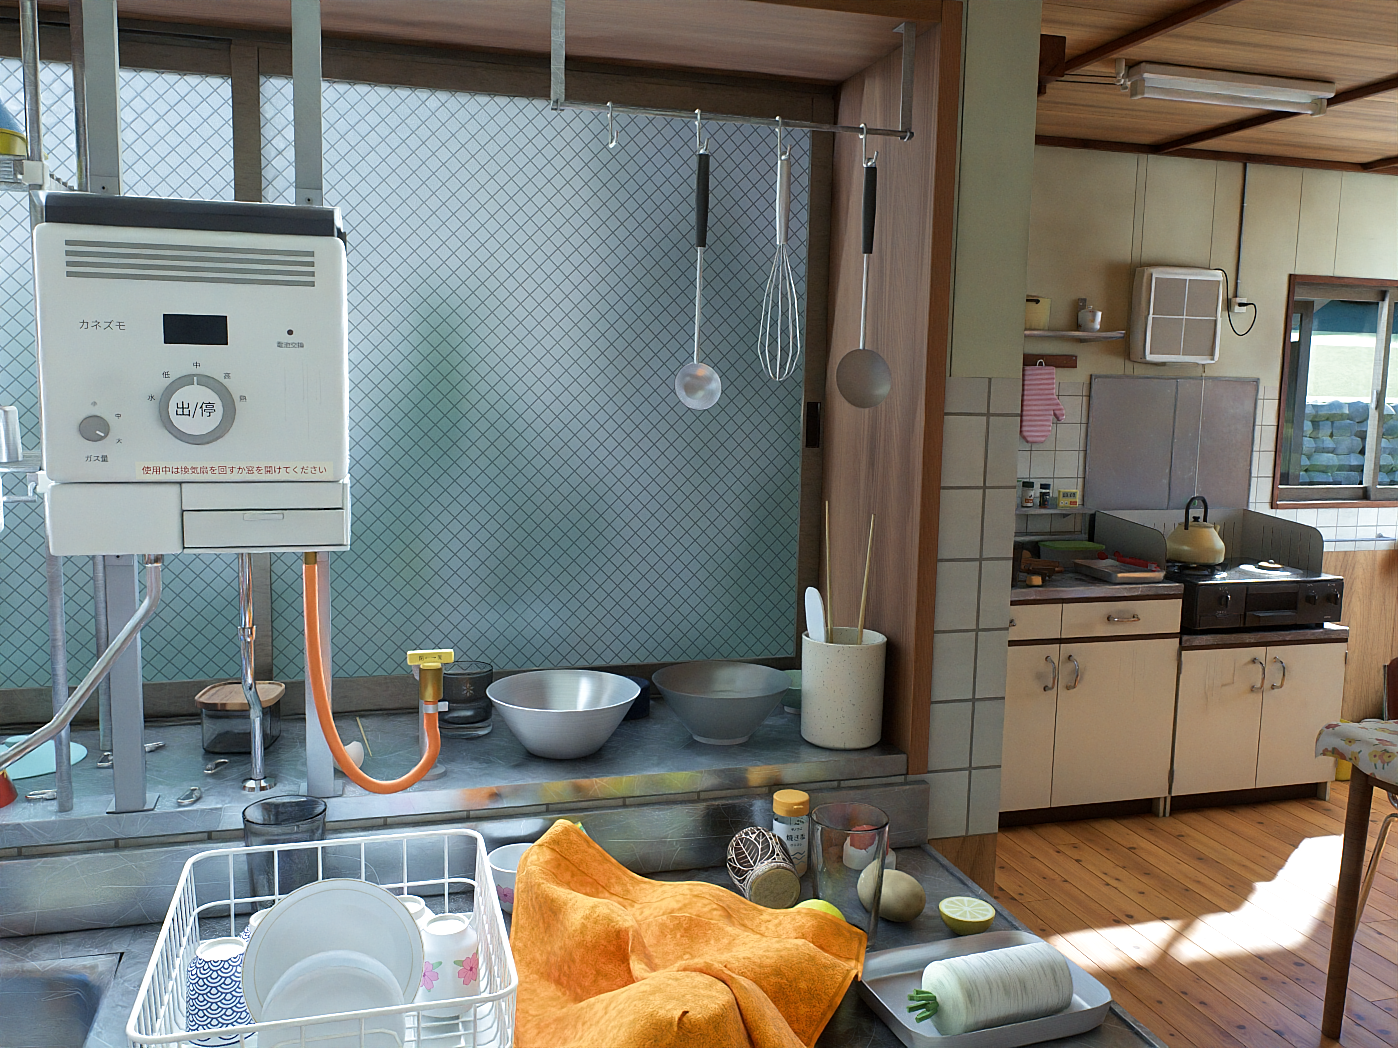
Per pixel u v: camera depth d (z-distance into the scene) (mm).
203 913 1354
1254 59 3036
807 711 1630
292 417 1198
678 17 1481
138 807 1337
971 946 1285
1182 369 4319
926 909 1417
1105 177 4134
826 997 1118
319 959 996
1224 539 4435
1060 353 4170
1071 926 3095
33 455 1442
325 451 1211
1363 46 2901
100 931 1319
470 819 1438
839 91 1800
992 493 1592
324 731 1347
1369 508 4638
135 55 1572
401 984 1070
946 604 1593
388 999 988
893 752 1606
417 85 1647
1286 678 3940
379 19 1516
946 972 1129
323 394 1203
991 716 1634
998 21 1510
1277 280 4387
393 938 1074
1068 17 2720
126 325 1145
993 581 1609
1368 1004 2734
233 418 1176
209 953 1078
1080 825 3804
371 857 1400
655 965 1202
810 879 1495
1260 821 3872
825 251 1843
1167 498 4367
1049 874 3420
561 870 1295
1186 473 4376
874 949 1315
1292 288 4403
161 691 1680
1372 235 4481
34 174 1242
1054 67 1627
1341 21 2707
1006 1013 1129
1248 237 4328
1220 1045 2551
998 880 3371
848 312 1777
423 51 1640
